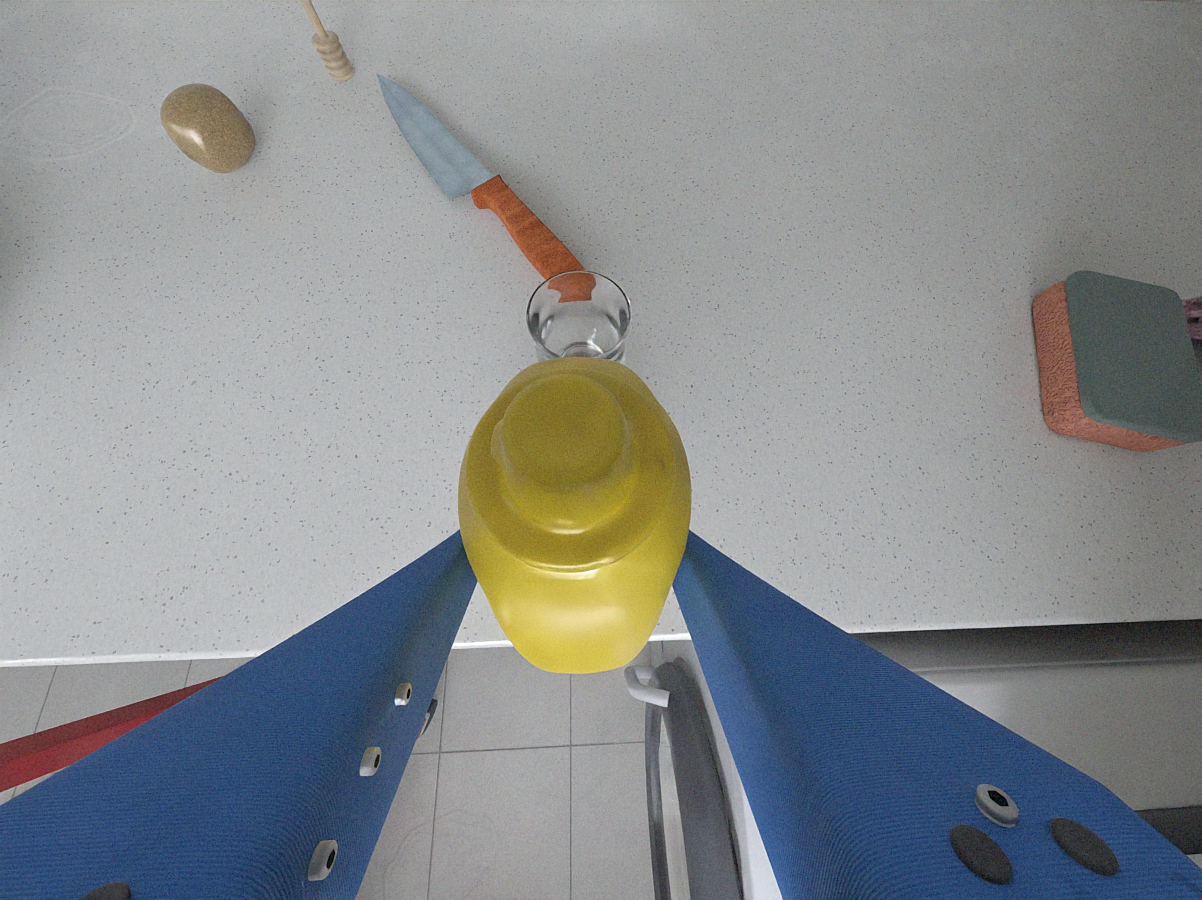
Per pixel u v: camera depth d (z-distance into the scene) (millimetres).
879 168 341
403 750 65
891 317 296
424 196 312
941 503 255
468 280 291
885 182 337
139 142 316
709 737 540
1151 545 253
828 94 367
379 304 282
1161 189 348
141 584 222
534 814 921
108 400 253
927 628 234
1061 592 242
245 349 267
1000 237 324
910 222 325
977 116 366
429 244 299
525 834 909
